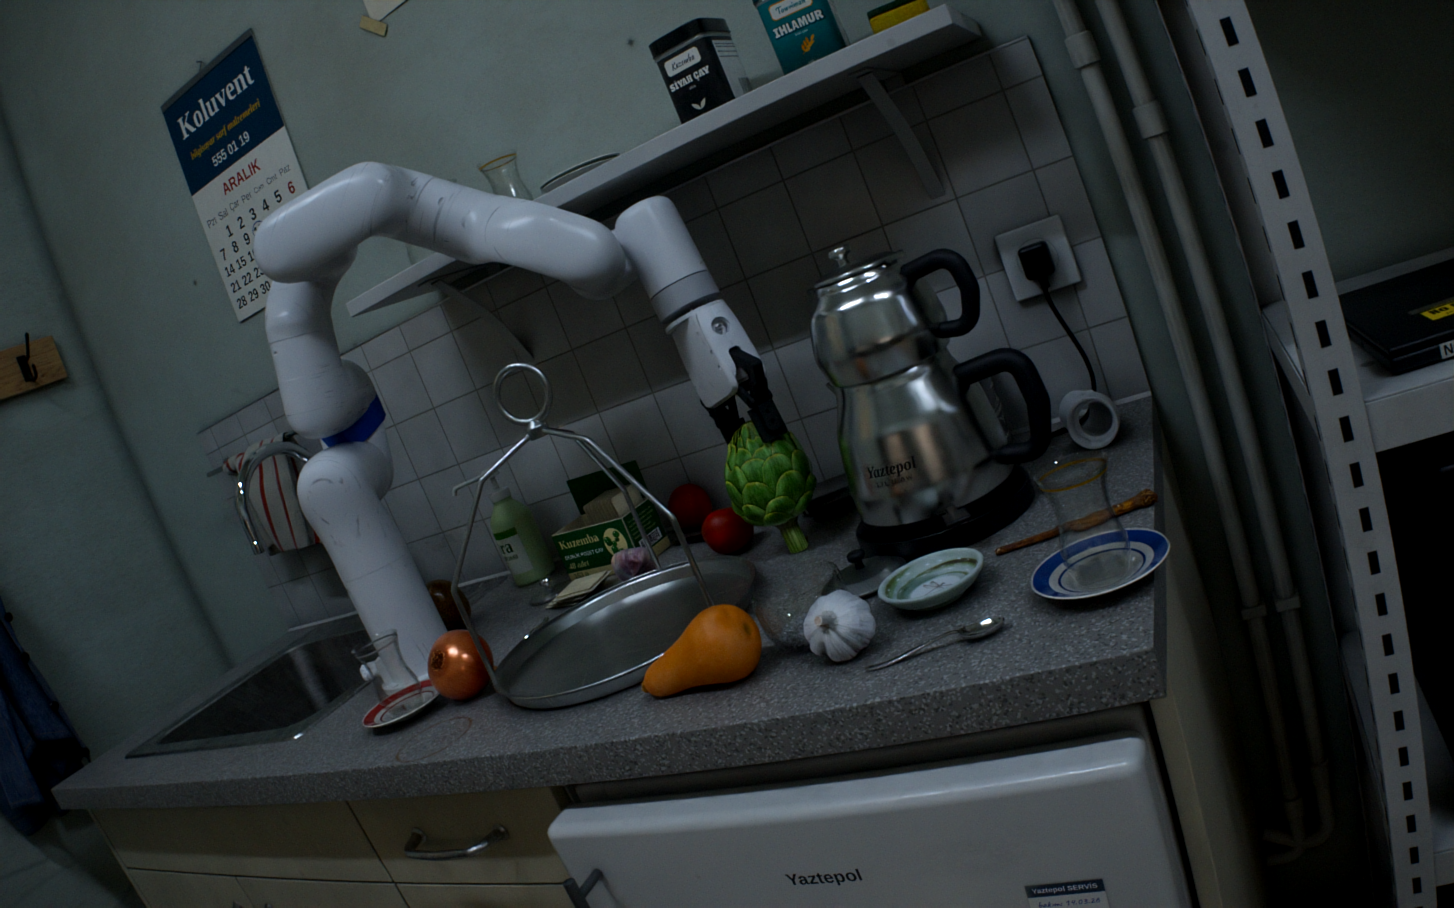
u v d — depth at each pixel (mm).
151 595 1965
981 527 927
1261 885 1127
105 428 1960
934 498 931
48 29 1710
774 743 758
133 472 1999
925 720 698
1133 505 837
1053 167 1106
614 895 864
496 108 1372
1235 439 1129
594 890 872
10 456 1747
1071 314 1154
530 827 967
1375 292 824
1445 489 662
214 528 1949
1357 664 1051
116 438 1979
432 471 1628
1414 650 935
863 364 931
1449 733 813
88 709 1765
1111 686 634
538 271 1049
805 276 1270
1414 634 916
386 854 1093
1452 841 737
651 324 1379
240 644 2047
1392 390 655
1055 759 669
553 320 1439
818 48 1032
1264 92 621
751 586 1010
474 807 992
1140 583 707
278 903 1257
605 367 1431
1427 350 661
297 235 1036
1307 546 1131
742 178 1259
